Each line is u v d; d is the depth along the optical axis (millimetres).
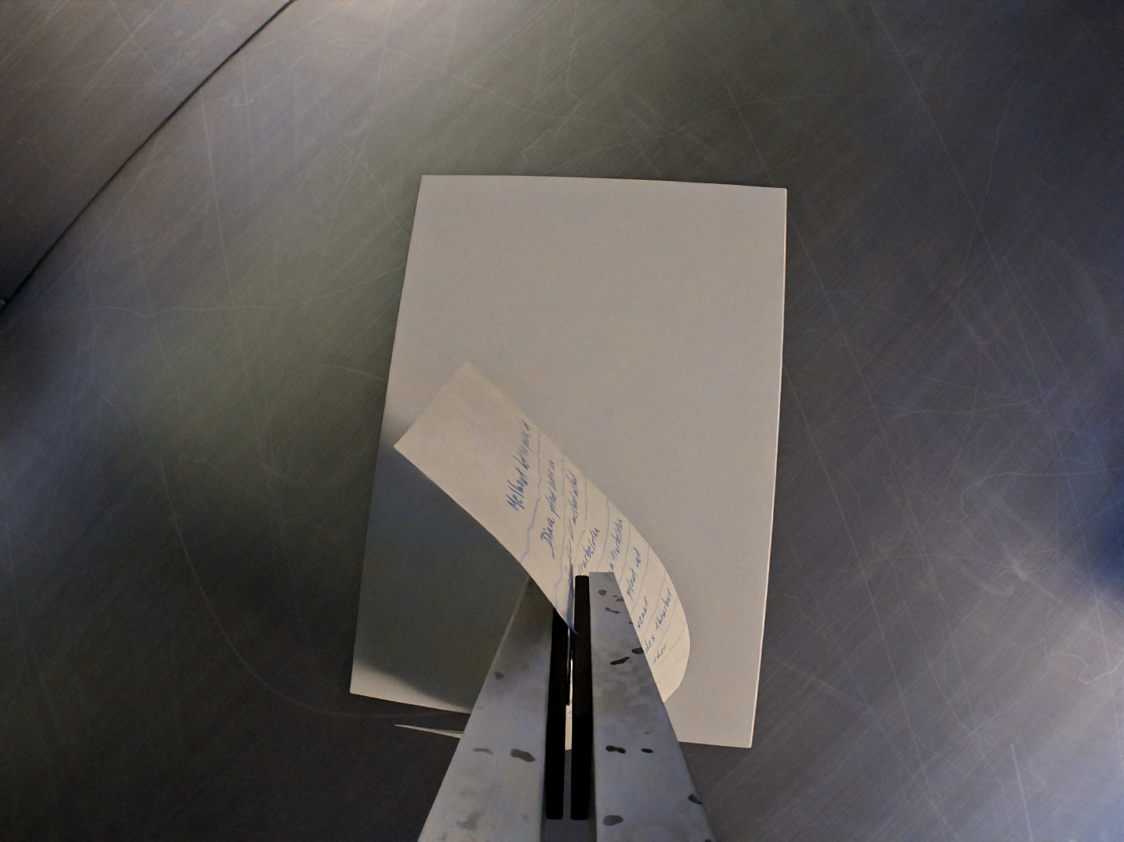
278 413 209
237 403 212
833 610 180
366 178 219
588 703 81
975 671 172
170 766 196
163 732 198
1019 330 185
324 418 207
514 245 205
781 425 190
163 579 206
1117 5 196
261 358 213
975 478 180
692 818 62
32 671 207
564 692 83
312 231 218
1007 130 194
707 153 205
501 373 199
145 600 206
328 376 209
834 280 194
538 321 200
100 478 215
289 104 228
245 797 191
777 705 178
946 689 172
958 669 172
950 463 182
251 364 213
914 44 203
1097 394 178
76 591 210
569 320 199
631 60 214
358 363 208
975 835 164
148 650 203
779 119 204
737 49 210
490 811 63
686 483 188
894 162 197
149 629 204
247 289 218
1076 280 184
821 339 192
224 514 206
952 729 170
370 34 229
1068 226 187
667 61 212
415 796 185
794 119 204
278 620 199
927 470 182
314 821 188
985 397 183
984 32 201
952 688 172
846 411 188
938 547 179
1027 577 174
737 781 176
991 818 164
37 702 205
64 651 207
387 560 195
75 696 204
